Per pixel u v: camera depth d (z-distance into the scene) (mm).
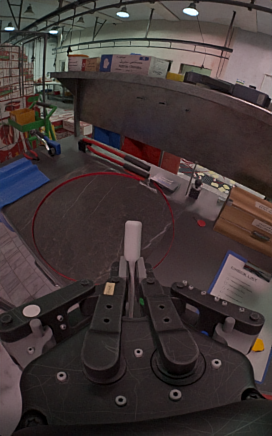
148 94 620
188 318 87
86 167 666
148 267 125
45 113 1216
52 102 5319
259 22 2990
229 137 577
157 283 95
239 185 2771
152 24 4758
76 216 456
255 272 434
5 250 939
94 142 721
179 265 422
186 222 556
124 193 595
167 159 1501
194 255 458
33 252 323
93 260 367
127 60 447
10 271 841
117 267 117
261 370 217
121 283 89
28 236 348
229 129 563
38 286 866
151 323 58
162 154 1200
